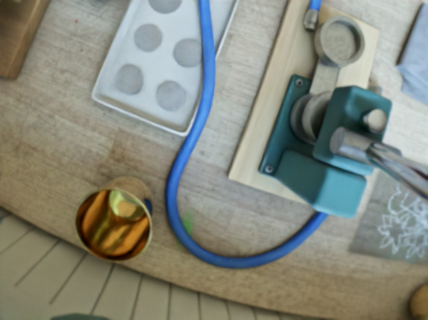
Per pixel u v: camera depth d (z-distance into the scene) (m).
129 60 0.398
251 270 0.366
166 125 0.384
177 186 0.372
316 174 0.249
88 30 0.407
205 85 0.369
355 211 0.228
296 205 0.380
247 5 0.417
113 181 0.323
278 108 0.377
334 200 0.229
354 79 0.385
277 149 0.357
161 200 0.378
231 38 0.410
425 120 0.401
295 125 0.339
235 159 0.369
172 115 0.390
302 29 0.393
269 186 0.363
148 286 0.365
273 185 0.364
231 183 0.383
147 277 0.387
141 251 0.274
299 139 0.360
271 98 0.379
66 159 0.381
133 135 0.389
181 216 0.375
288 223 0.377
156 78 0.396
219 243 0.371
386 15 0.422
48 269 0.312
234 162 0.368
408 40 0.405
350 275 0.365
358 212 0.380
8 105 0.389
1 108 0.388
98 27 0.407
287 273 0.366
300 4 0.398
